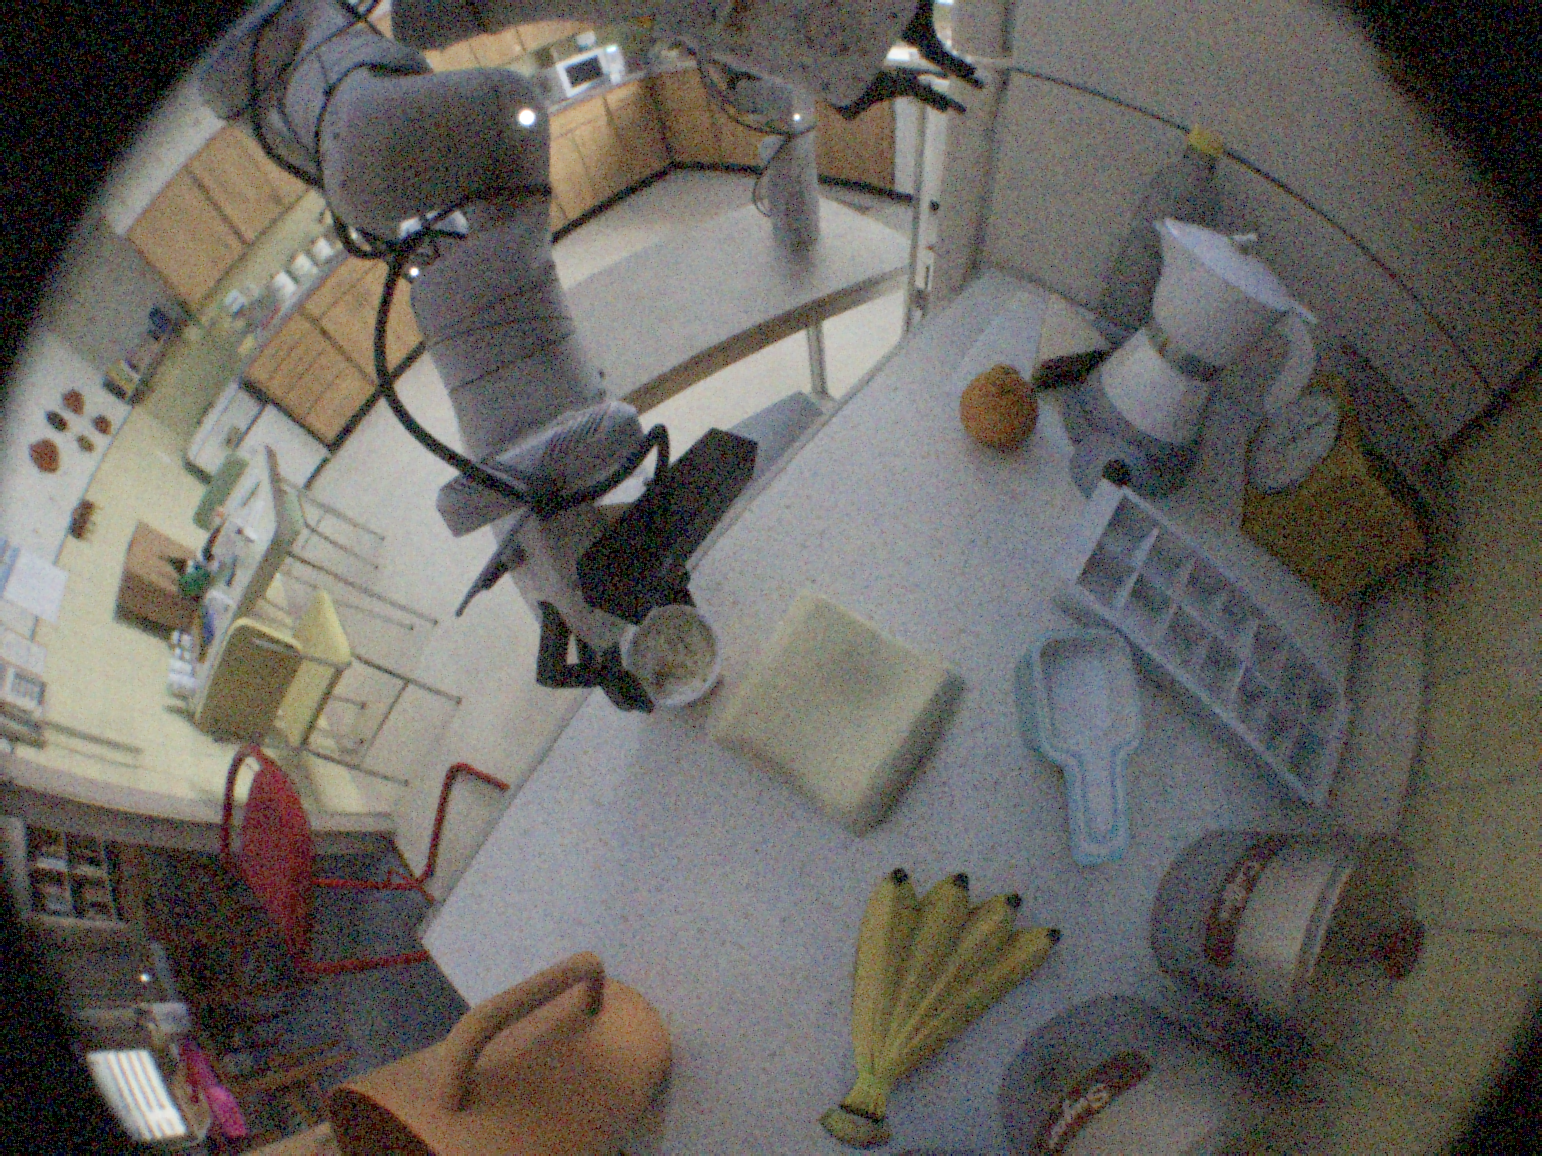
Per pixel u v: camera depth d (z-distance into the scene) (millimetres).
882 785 294
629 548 184
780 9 115
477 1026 128
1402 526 193
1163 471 344
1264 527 322
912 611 357
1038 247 429
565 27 1123
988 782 314
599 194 2217
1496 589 114
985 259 492
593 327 673
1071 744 267
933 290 592
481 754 1301
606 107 1723
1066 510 372
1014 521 373
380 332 121
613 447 166
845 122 1656
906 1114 240
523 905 312
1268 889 169
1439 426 174
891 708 313
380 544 1637
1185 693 295
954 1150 219
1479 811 89
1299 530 292
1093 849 246
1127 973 256
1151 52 137
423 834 1232
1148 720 313
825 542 381
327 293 1300
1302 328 175
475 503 152
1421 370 162
